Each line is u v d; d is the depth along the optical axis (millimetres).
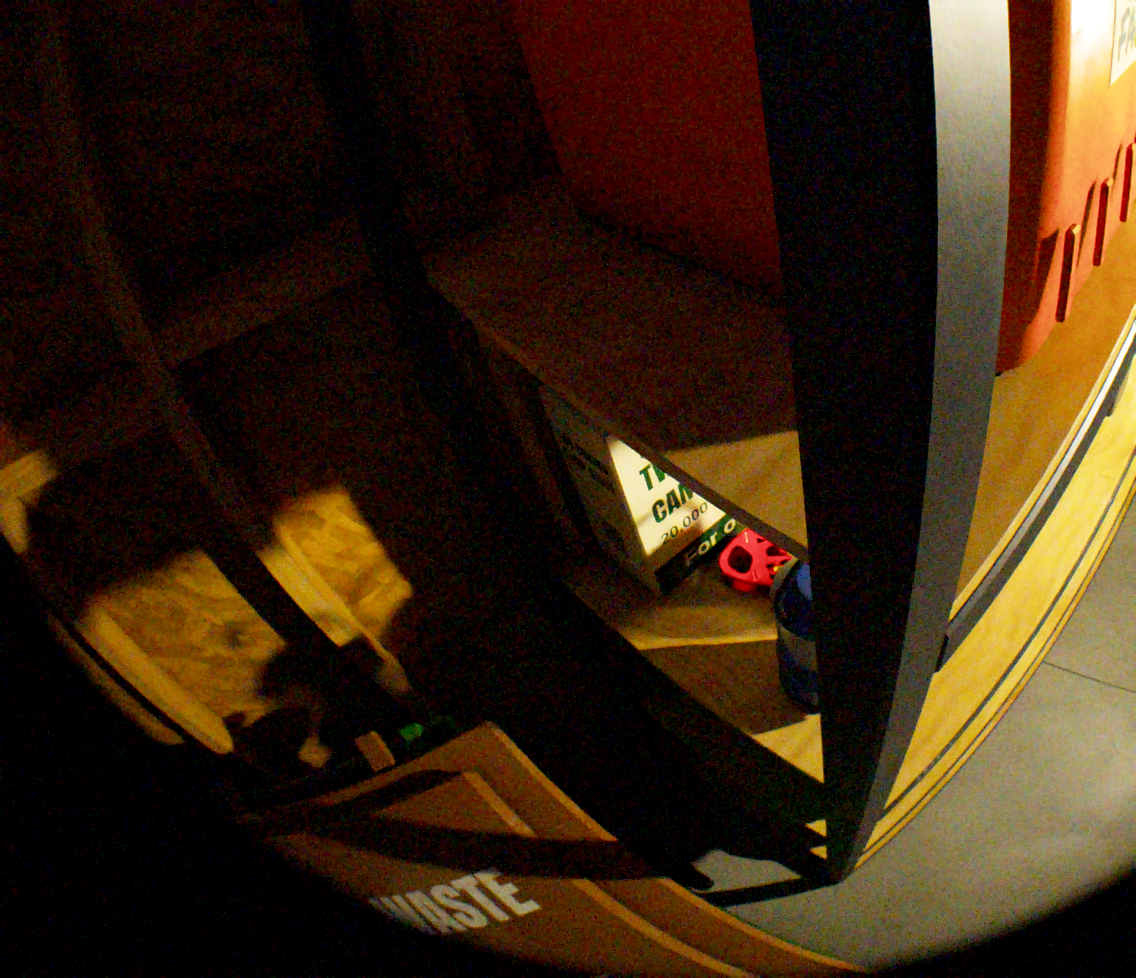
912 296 122
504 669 883
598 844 365
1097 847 545
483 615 845
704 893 722
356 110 506
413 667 753
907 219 117
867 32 110
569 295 505
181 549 497
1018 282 314
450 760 455
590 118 543
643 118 485
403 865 263
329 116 507
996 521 253
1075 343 355
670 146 475
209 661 490
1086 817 674
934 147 111
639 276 519
